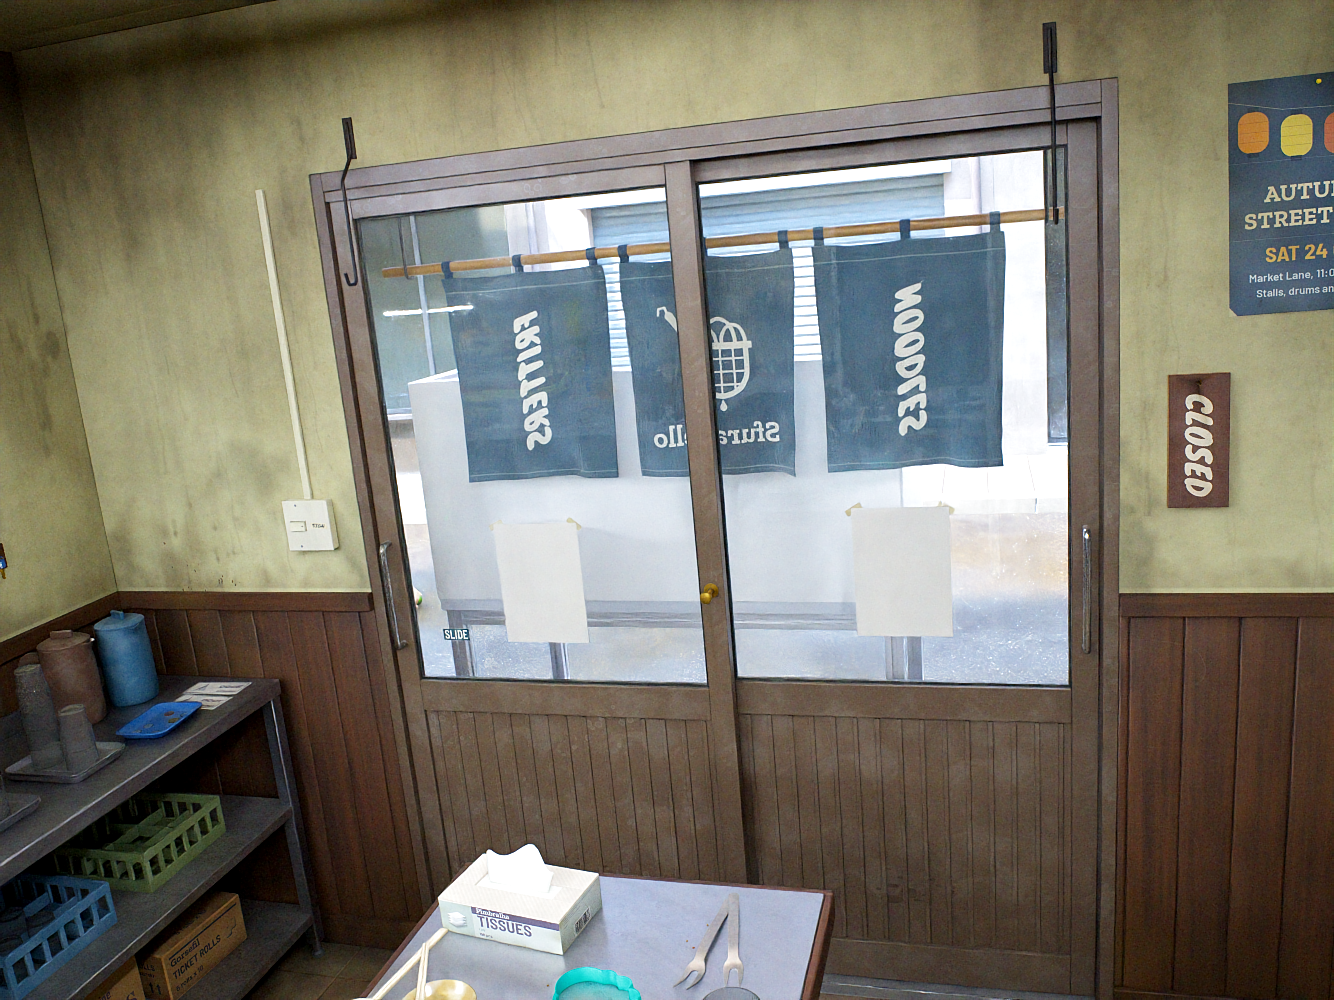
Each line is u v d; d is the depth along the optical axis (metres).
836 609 2.699
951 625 2.395
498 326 2.636
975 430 2.389
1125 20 1.957
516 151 2.325
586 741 2.651
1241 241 1.988
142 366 2.711
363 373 2.568
